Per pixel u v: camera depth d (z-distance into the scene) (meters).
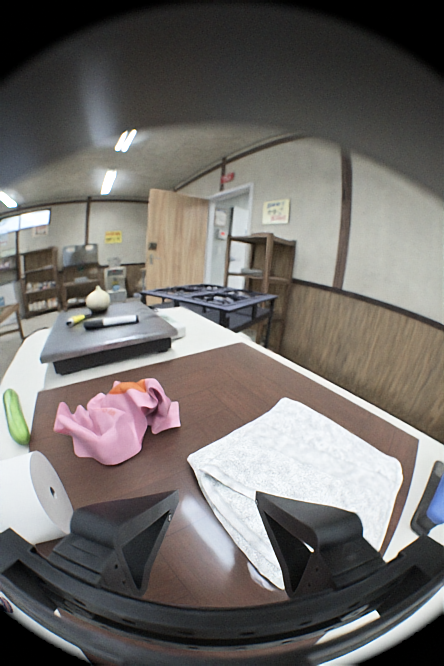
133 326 0.418
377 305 1.235
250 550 0.102
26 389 0.247
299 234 1.647
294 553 0.053
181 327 0.506
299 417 0.224
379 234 1.069
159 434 0.230
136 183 2.927
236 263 3.481
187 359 0.421
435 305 0.847
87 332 0.368
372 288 1.243
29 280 2.918
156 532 0.066
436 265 0.771
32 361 0.333
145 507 0.063
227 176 2.140
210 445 0.202
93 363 0.343
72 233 3.223
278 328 2.105
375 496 0.118
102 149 1.445
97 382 0.309
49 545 0.061
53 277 3.310
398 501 0.120
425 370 0.970
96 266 3.913
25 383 0.260
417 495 0.117
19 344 1.893
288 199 1.603
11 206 1.782
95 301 0.483
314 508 0.060
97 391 0.287
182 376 0.360
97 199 3.225
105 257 3.980
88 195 3.007
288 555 0.053
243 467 0.166
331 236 1.404
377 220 1.040
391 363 1.210
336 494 0.130
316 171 1.268
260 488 0.149
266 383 0.359
